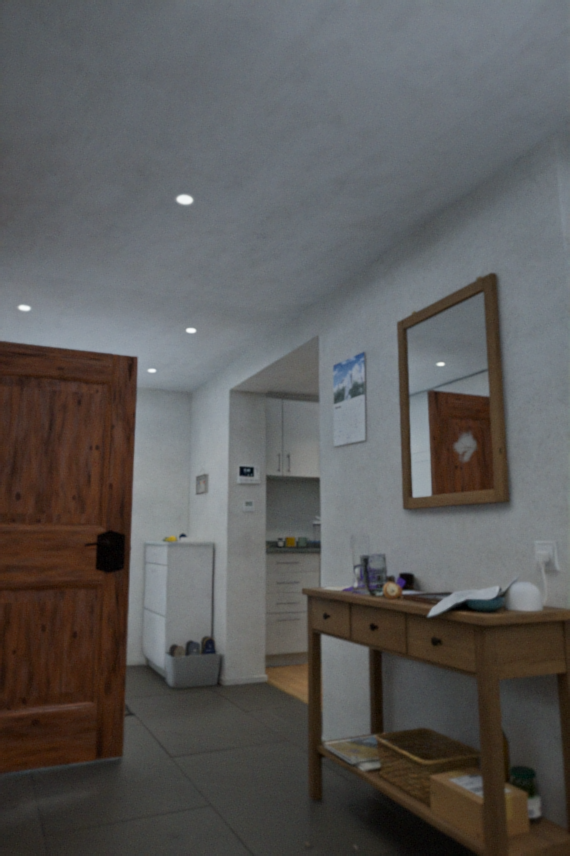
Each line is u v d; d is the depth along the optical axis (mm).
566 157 2067
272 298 3498
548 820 1853
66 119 2001
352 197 2462
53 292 3407
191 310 3680
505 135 2085
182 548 4748
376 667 2696
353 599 2295
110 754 2936
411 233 2754
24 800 2504
